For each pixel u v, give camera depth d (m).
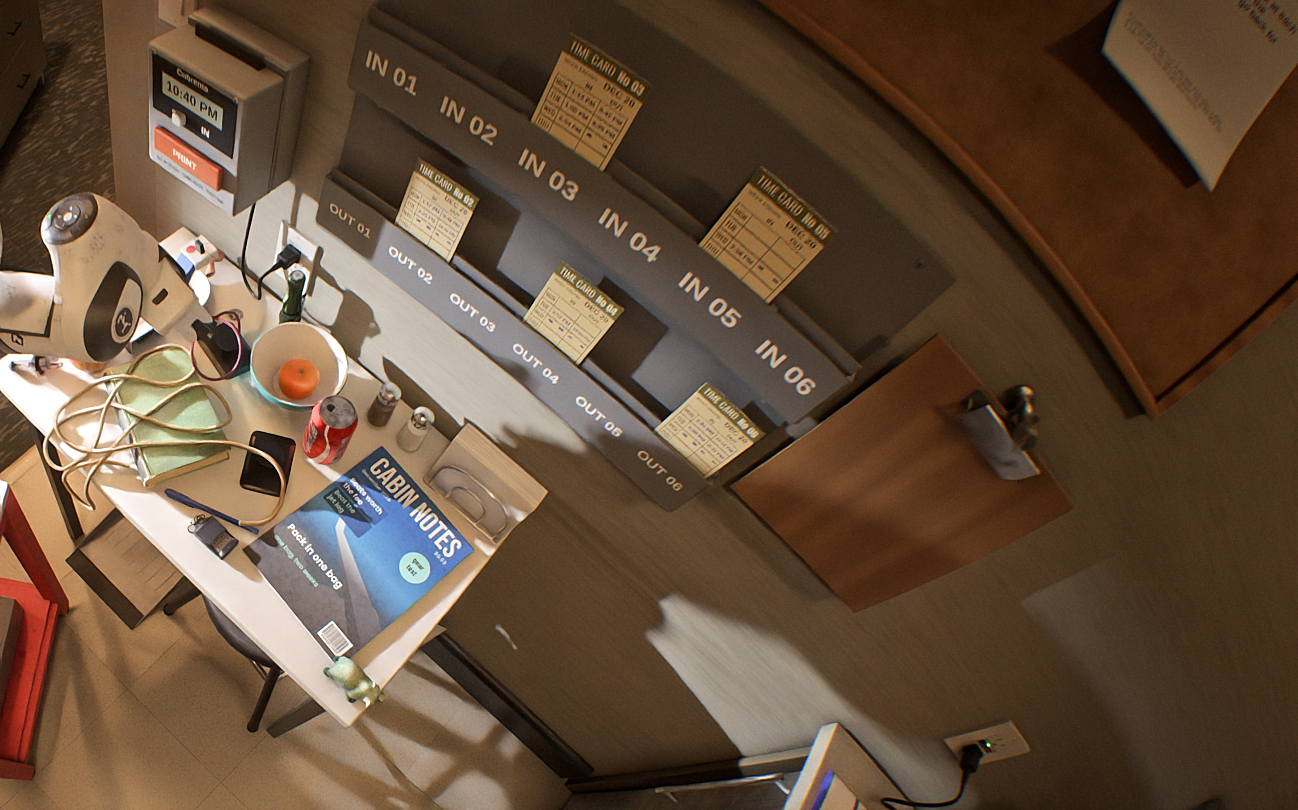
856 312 0.502
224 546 1.010
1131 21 0.153
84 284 0.746
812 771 0.762
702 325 0.620
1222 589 0.221
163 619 1.723
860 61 0.367
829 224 0.478
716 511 0.783
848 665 0.727
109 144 2.408
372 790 1.570
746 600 0.823
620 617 1.064
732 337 0.600
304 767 1.588
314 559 1.013
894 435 0.508
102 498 1.847
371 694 0.894
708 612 0.895
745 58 0.452
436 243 0.838
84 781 1.552
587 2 0.522
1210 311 0.184
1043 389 0.373
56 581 1.526
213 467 1.071
